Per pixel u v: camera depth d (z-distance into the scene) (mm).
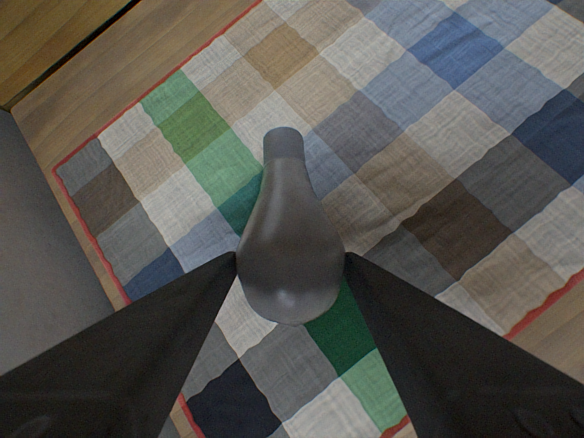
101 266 166
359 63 163
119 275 161
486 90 147
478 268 130
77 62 205
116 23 206
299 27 176
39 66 200
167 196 167
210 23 190
